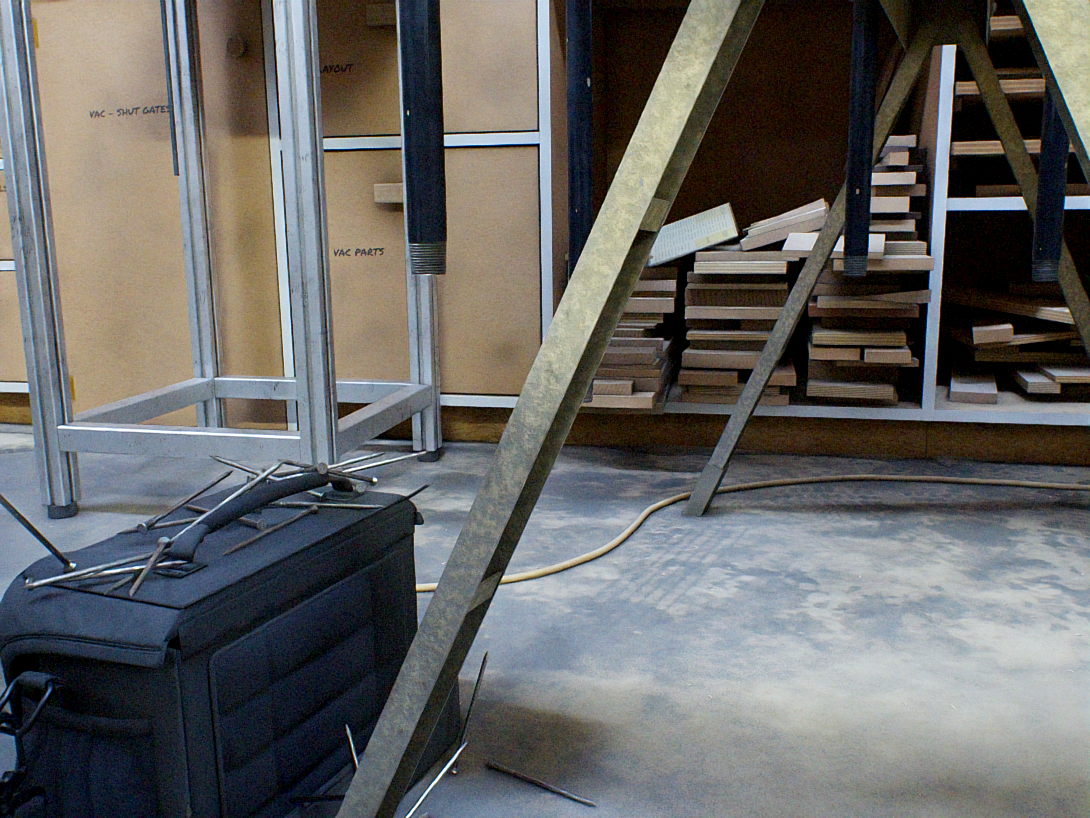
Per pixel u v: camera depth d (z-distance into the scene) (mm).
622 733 886
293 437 1401
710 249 1882
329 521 755
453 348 1880
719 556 1318
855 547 1345
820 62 2182
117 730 626
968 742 863
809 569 1268
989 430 1760
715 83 506
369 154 1846
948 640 1061
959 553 1316
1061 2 415
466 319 1864
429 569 1287
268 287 1934
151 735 631
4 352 2092
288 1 1292
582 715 918
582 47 1032
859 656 1027
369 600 777
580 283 506
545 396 520
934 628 1090
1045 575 1237
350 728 762
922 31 1220
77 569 662
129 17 1894
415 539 1402
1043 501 1532
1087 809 767
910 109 2000
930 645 1050
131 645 607
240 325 1962
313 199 1328
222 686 638
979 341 1760
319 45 1828
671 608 1154
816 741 868
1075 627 1088
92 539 1423
